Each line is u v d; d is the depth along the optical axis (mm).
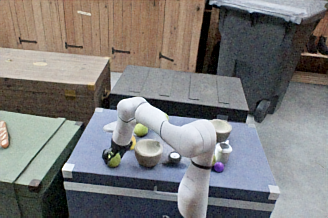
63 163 1489
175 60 3342
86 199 1277
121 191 1238
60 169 1457
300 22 2137
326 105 3321
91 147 1337
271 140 2608
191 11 2960
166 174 1221
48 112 1964
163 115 873
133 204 1274
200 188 823
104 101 2222
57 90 1873
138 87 1957
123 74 2139
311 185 2137
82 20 3348
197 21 2950
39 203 1291
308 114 3096
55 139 1528
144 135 1454
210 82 2142
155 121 857
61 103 1923
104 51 3518
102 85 2102
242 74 2812
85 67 2079
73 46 3520
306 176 2220
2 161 1351
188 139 736
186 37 3118
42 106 1941
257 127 2781
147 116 893
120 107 974
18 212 1326
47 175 1322
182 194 841
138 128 1406
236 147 1429
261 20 2421
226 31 2672
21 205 1316
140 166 1252
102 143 1370
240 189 1185
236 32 2610
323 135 2753
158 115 867
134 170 1227
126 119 987
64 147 1477
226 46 2735
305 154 2465
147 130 1429
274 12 2245
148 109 911
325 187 2130
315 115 3089
